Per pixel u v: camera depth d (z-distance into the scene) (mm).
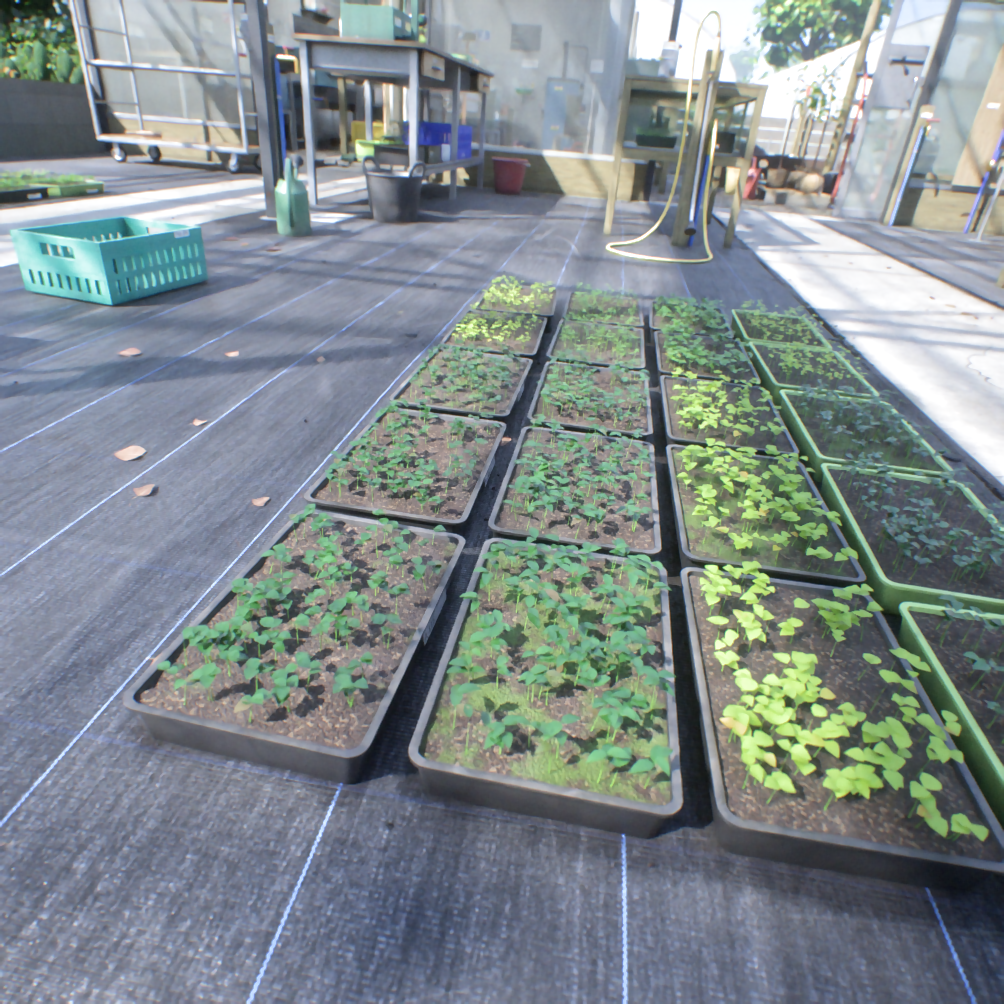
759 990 472
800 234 4557
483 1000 454
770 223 5047
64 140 5911
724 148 3625
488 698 627
